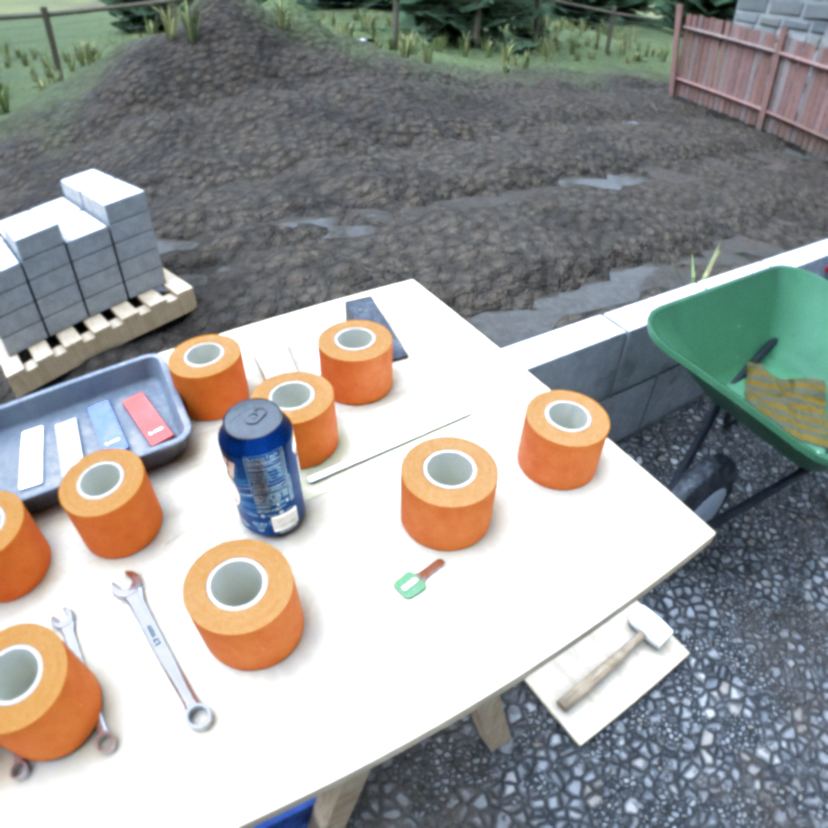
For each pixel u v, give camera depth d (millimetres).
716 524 1259
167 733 360
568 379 1390
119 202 2329
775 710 1079
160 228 3599
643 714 1099
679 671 1174
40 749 314
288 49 5775
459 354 734
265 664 404
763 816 909
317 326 775
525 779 1001
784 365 1544
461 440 522
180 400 595
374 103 5412
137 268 2555
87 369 2363
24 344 2269
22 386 2192
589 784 987
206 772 342
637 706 1115
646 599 1329
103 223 2408
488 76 7799
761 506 1557
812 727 1042
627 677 1152
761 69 7067
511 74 8263
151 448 537
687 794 955
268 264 3012
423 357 726
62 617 423
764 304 1516
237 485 459
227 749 357
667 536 517
